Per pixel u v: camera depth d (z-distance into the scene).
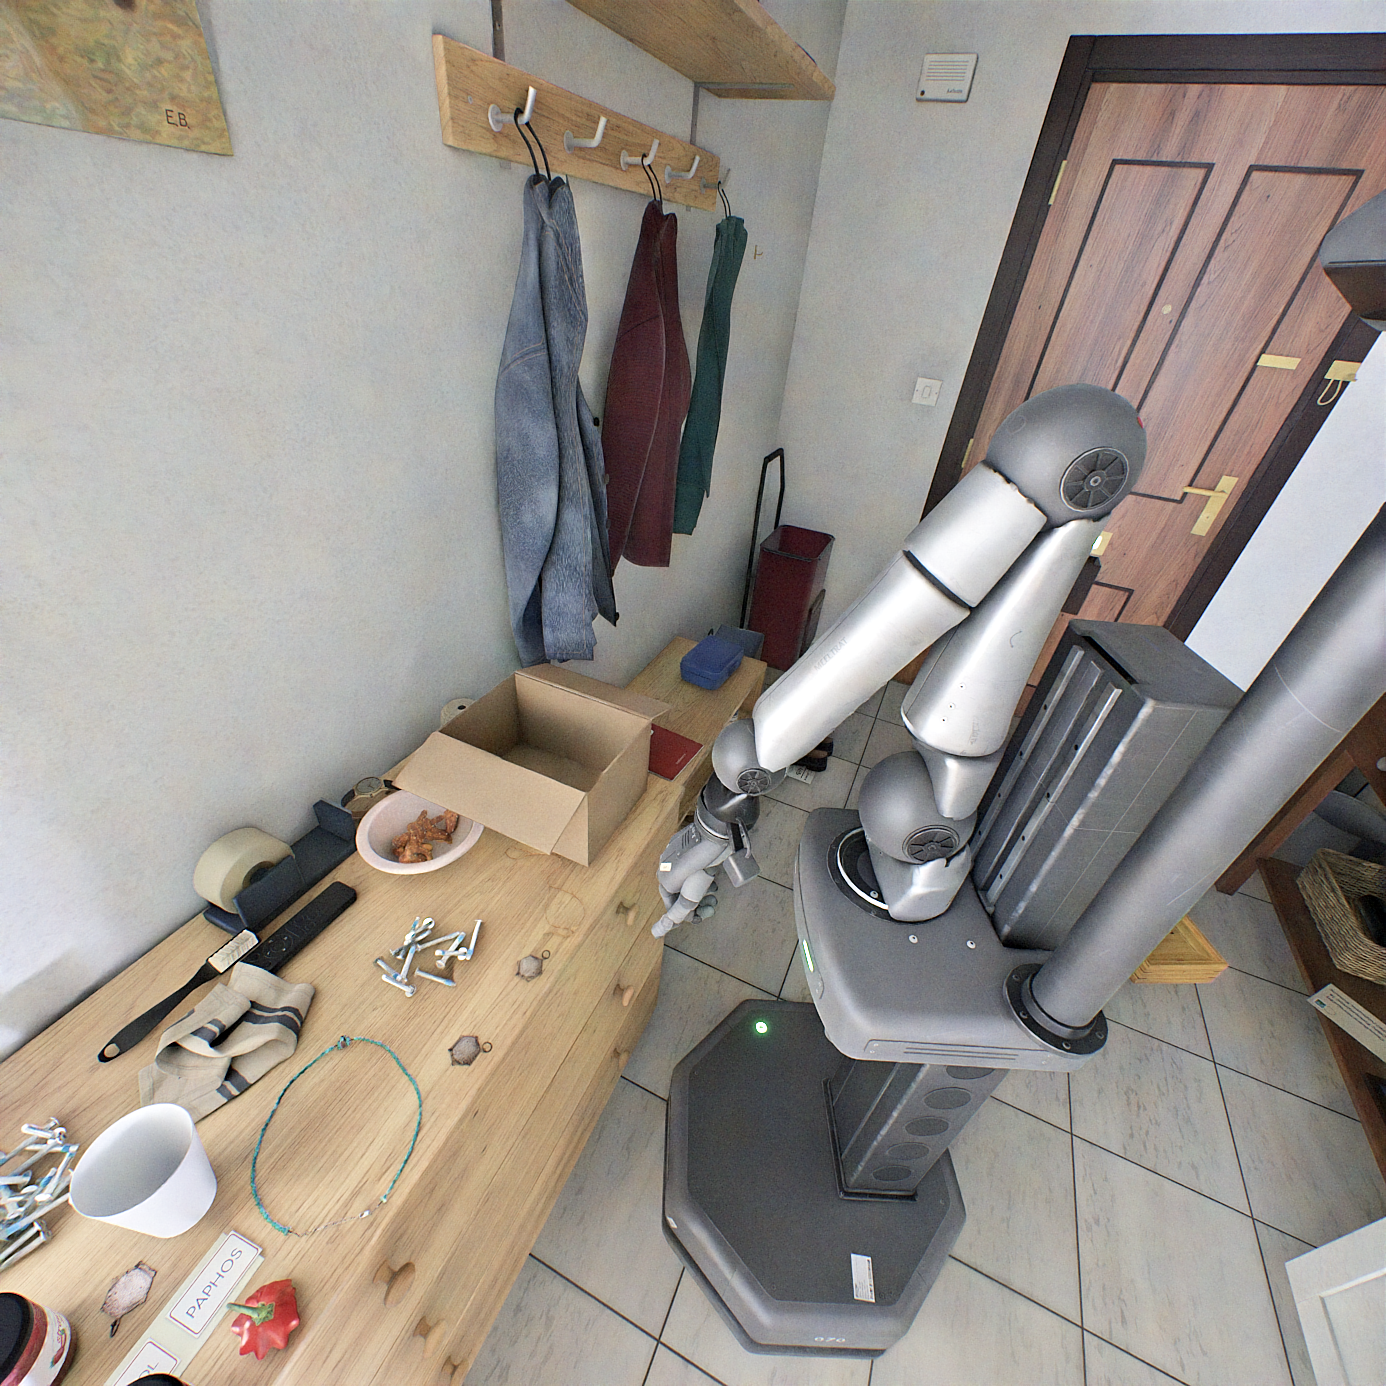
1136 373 2.018
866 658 0.514
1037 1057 0.594
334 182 0.705
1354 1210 1.328
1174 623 2.313
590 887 0.896
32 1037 0.691
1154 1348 1.126
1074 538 0.440
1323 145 1.639
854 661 0.518
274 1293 0.517
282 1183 0.593
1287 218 1.721
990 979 0.614
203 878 0.748
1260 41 1.590
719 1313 1.083
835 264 2.205
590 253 1.147
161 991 0.728
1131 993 1.700
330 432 0.792
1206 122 1.700
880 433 2.415
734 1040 1.257
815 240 2.194
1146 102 1.727
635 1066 1.442
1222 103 1.673
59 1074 0.651
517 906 0.860
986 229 1.994
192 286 0.615
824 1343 0.971
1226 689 0.511
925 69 1.842
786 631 2.513
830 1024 0.619
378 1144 0.624
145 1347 0.499
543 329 0.922
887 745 2.508
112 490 0.606
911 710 0.577
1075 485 0.416
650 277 1.161
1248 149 1.694
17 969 0.658
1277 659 0.378
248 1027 0.692
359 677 0.957
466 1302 0.870
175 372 0.624
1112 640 0.567
